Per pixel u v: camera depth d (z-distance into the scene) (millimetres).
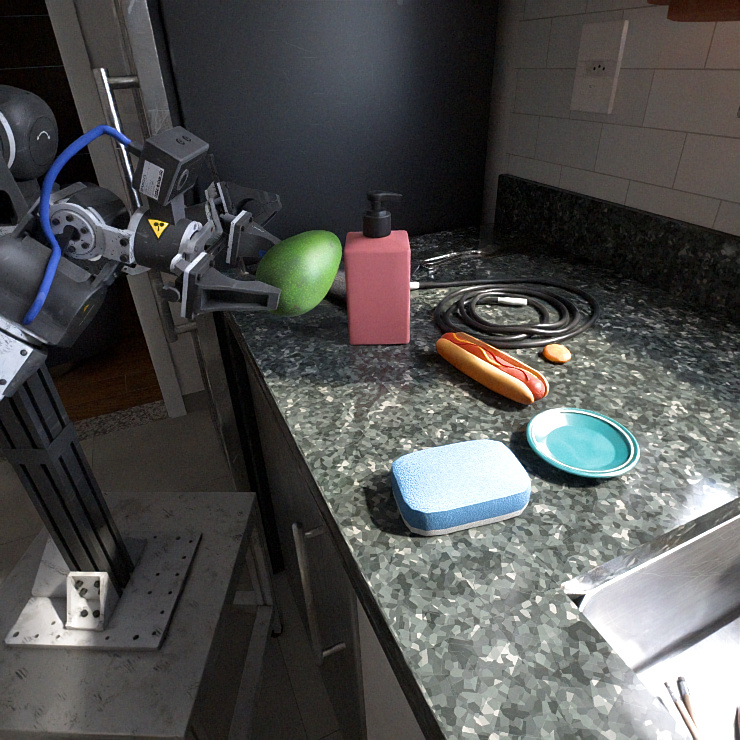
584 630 317
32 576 877
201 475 1762
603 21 750
